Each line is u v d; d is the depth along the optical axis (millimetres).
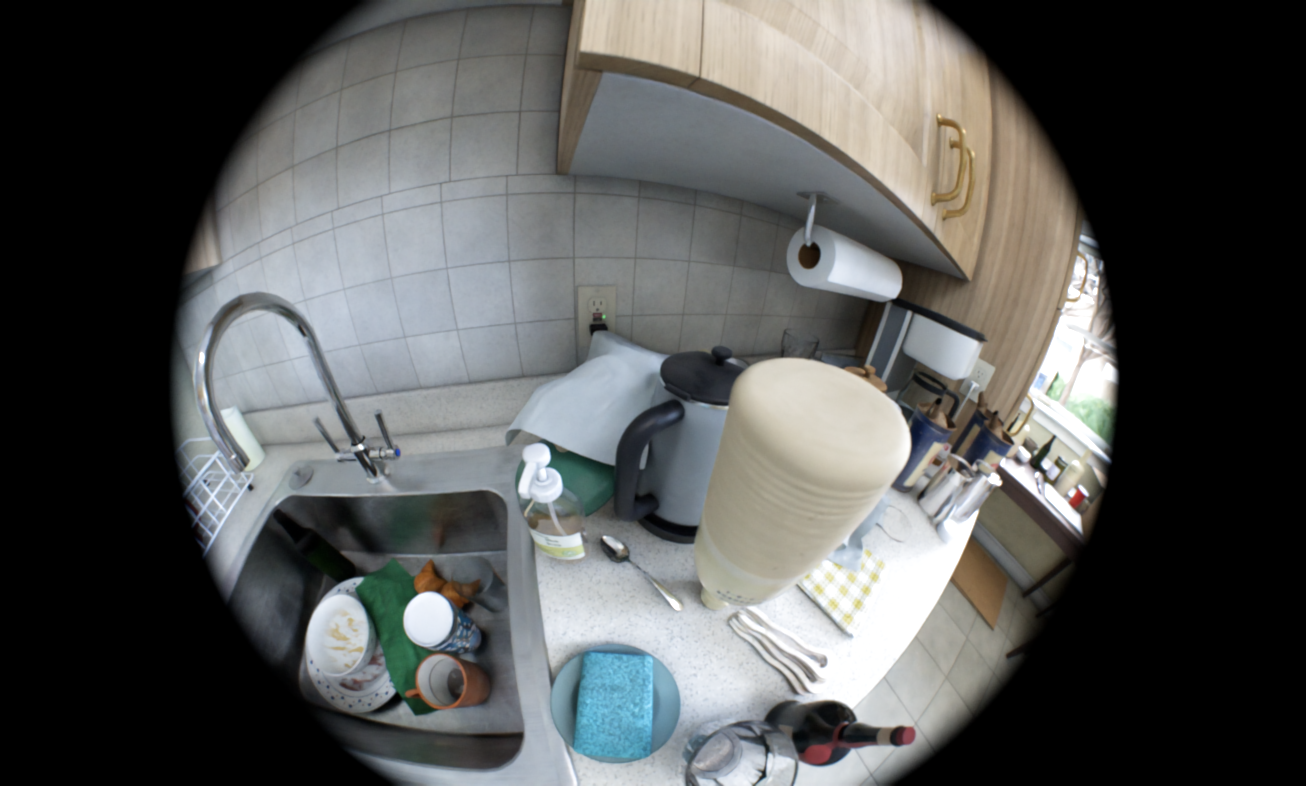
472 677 188
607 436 329
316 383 312
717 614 235
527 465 194
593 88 110
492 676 230
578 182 348
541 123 280
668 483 296
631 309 489
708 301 531
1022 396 272
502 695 208
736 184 332
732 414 116
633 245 429
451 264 343
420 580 305
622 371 354
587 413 320
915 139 146
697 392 247
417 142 225
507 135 274
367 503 296
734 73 95
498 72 210
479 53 179
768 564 111
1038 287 196
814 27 74
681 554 307
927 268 501
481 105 233
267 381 245
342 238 240
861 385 115
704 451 263
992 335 347
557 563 282
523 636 195
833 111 117
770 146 172
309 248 213
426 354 393
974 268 358
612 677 149
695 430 257
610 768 87
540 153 306
